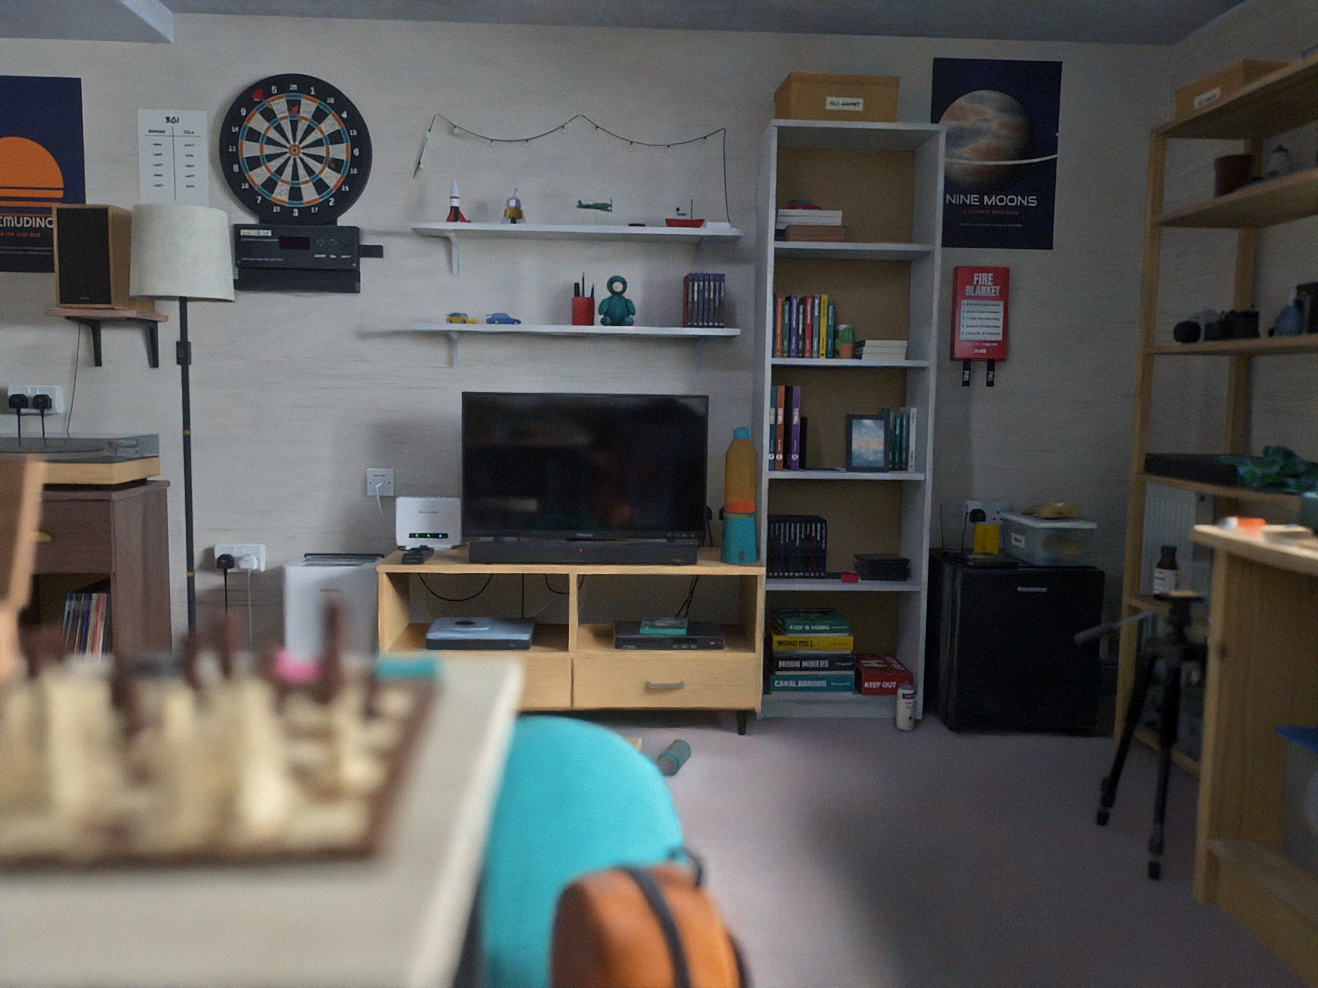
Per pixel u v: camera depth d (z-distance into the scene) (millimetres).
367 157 3459
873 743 3225
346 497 3597
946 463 3686
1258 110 2746
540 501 3311
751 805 2731
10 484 1019
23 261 3466
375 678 840
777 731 3325
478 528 3310
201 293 3117
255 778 638
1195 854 2258
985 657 3244
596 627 3526
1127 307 3663
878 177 3549
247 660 1069
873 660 3608
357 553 3493
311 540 3606
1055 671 3260
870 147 3517
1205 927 2141
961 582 3218
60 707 657
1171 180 3578
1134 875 2366
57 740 660
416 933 543
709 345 3606
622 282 3403
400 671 1015
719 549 3525
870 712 3482
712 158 3546
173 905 568
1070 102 3585
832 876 2340
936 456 3682
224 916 557
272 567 3608
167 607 3557
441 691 957
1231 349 2689
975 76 3559
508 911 1728
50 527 3139
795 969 1961
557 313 3571
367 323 3544
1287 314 2599
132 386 3527
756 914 2164
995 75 3562
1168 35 3485
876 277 3581
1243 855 2139
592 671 3191
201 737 671
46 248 3466
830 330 3463
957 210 3600
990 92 3567
